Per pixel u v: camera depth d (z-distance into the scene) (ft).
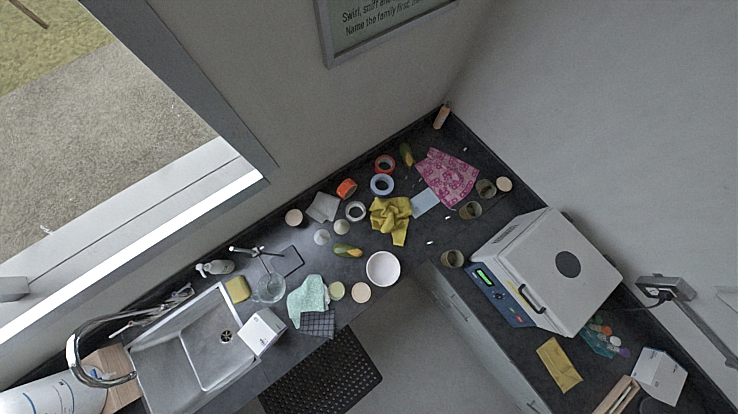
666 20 1.361
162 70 0.980
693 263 1.996
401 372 5.137
